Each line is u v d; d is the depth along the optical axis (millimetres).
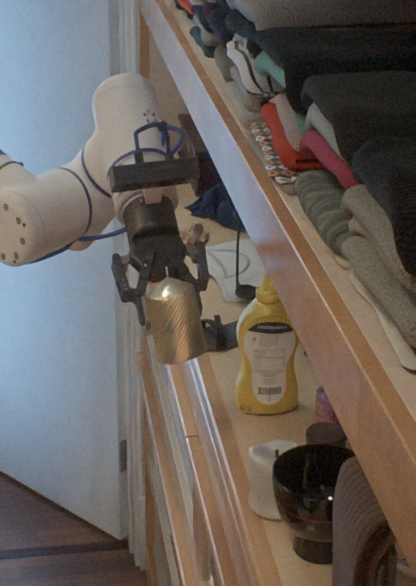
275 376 1830
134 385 3299
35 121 3377
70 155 3312
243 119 1710
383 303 1080
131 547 3529
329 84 1319
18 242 1724
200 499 2013
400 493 951
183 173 1679
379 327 1125
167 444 2728
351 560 1271
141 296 1675
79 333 3472
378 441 1007
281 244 1369
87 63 3178
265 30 1581
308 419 1839
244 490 1660
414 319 1029
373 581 1270
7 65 3401
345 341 1102
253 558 1525
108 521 3593
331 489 1571
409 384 1024
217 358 2021
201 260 1716
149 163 1672
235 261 2333
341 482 1356
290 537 1562
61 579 3425
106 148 1778
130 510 3489
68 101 3264
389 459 977
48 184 1768
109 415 3470
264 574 1491
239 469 1709
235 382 1945
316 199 1315
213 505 1988
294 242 1318
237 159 1637
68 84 3247
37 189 1748
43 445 3723
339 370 1128
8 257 1743
